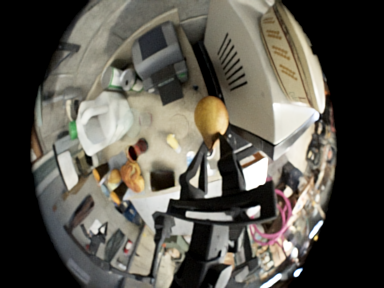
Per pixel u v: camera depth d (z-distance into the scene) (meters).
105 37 0.097
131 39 0.171
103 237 0.201
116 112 0.239
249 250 0.187
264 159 0.389
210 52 0.248
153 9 0.105
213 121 0.138
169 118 0.324
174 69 0.191
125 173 0.369
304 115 0.063
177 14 0.144
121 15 0.068
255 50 0.072
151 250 1.783
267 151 0.134
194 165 0.132
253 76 0.111
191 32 0.269
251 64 0.101
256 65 0.089
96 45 0.093
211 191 0.481
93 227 0.730
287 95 0.067
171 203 0.128
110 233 1.033
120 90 0.286
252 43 0.069
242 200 0.055
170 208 0.123
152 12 0.115
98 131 0.197
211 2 0.067
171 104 0.309
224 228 0.080
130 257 1.094
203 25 0.229
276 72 0.063
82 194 0.767
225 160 0.079
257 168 0.409
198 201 0.092
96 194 1.089
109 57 0.184
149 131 0.347
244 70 0.130
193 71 0.266
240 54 0.115
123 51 0.198
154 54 0.156
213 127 0.138
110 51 0.163
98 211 0.995
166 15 0.138
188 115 0.314
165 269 1.804
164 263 1.939
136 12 0.088
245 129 0.223
